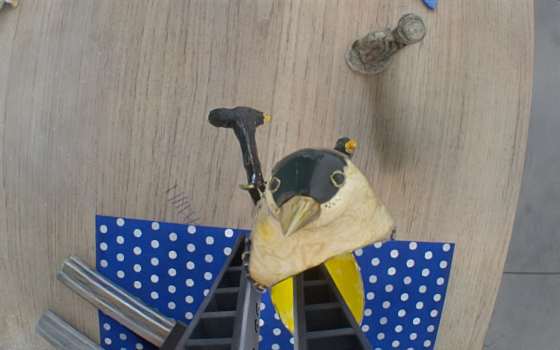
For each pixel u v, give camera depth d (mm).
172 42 340
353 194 86
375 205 95
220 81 344
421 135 350
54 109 346
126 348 372
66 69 342
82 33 339
